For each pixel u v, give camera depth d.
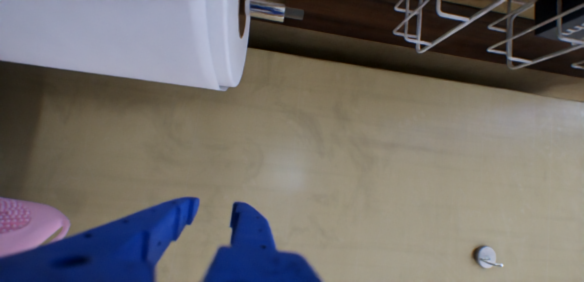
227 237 0.315
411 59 0.433
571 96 0.531
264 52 0.341
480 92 0.386
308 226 0.331
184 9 0.093
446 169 0.367
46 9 0.093
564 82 0.463
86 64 0.122
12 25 0.099
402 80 0.368
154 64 0.117
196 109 0.322
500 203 0.375
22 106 0.293
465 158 0.373
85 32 0.101
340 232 0.336
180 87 0.321
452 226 0.361
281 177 0.331
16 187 0.286
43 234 0.143
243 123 0.329
